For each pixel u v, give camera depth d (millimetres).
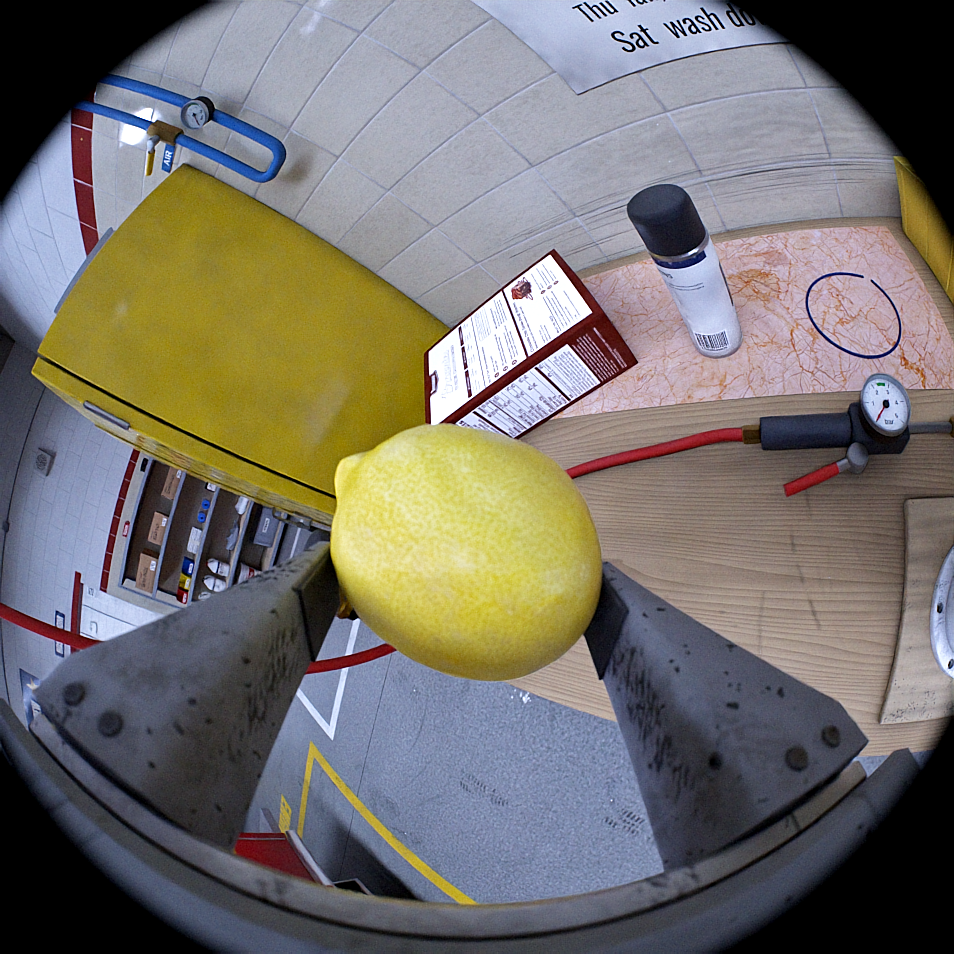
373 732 1748
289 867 907
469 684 1471
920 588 106
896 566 139
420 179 450
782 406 272
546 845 866
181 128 273
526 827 962
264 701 50
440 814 1226
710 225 373
